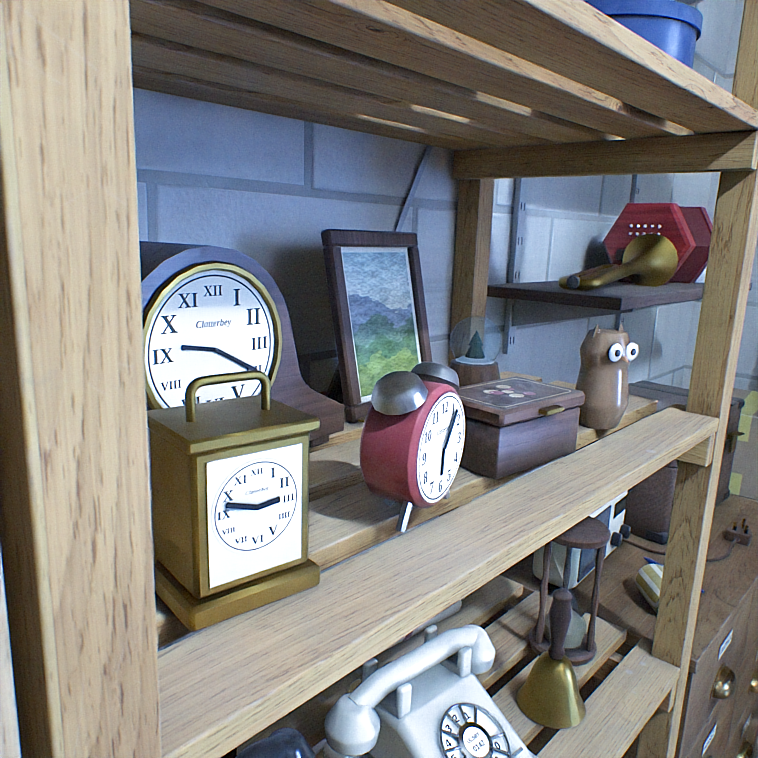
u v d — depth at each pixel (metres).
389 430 0.484
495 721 0.724
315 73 0.580
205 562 0.371
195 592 0.373
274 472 0.388
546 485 0.613
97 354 0.229
